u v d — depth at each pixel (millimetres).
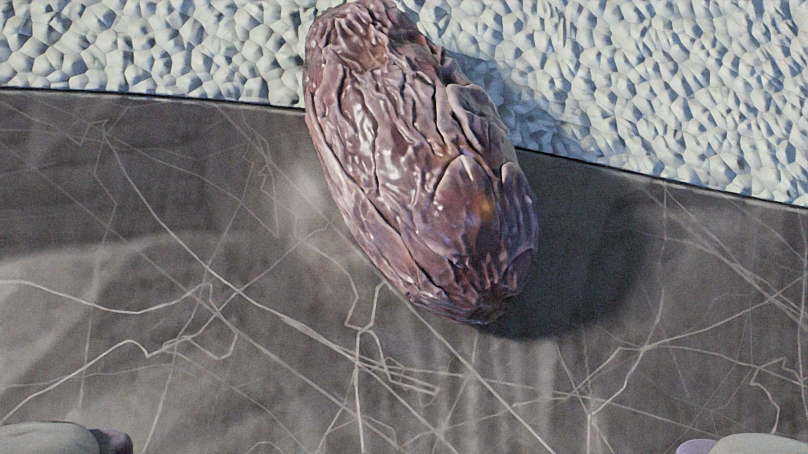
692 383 256
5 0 247
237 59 253
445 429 244
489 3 268
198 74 251
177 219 244
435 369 246
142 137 247
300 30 258
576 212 261
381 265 239
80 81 246
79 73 246
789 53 279
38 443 113
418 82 235
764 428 257
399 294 249
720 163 269
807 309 265
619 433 250
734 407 256
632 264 260
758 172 270
